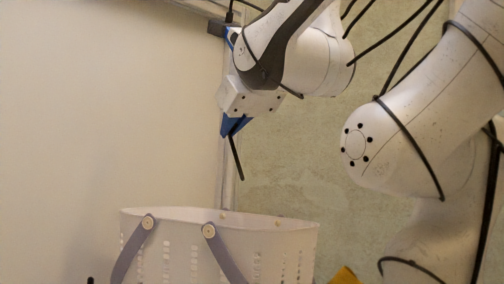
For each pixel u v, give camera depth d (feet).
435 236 2.942
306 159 8.131
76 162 4.322
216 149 5.802
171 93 5.219
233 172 5.751
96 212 4.490
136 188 4.856
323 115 8.099
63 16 4.210
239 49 3.599
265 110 4.279
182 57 5.344
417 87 2.868
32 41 3.992
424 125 2.793
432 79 2.847
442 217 3.035
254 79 3.555
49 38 4.110
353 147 2.867
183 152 5.369
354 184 7.854
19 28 3.906
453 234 2.936
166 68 5.159
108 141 4.588
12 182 3.872
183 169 5.371
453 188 2.942
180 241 3.948
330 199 7.955
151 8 4.990
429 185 2.869
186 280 3.922
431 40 7.658
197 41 5.529
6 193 3.835
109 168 4.599
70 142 4.274
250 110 4.217
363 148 2.830
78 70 4.330
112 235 4.633
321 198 8.002
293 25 3.409
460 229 2.945
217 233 3.811
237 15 5.855
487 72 2.746
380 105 2.878
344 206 7.877
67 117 4.249
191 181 5.472
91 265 4.453
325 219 7.955
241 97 4.100
